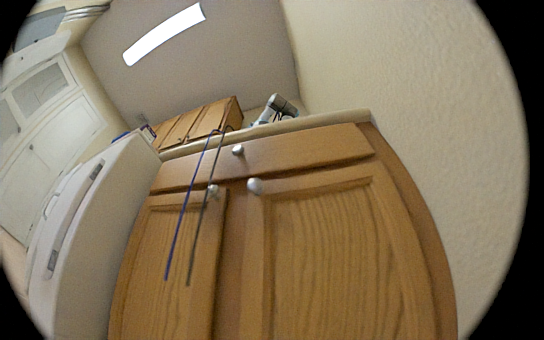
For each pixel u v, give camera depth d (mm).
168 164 488
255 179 297
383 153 300
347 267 178
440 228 143
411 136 222
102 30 978
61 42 541
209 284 206
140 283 228
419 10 77
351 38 323
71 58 909
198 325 157
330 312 142
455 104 96
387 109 288
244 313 164
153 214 362
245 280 201
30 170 541
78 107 1219
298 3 599
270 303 172
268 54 1508
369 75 318
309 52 819
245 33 1338
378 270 156
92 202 268
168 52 1433
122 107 1916
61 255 149
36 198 584
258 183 289
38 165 657
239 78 1728
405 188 228
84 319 107
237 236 279
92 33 944
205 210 327
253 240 245
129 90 1729
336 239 213
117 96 1765
